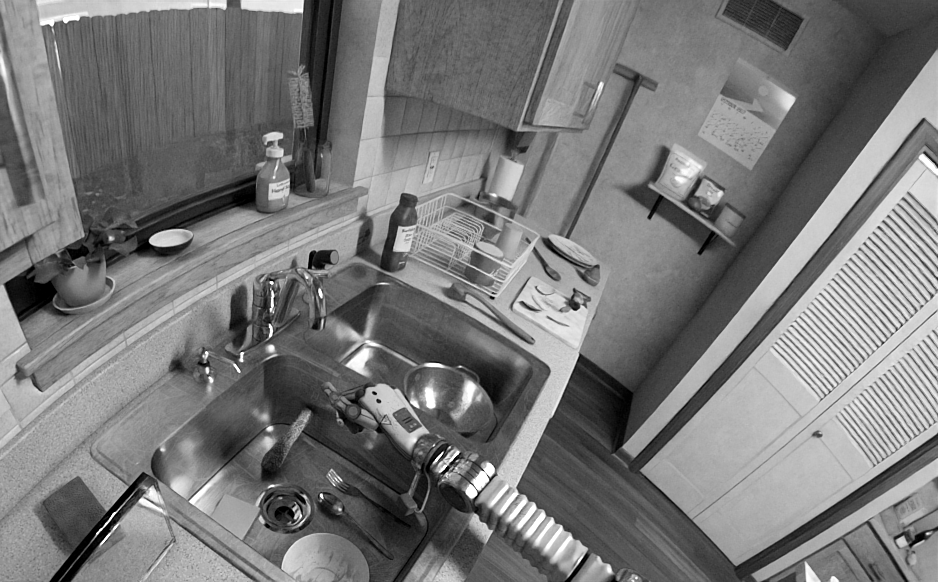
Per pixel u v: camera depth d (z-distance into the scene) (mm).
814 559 1299
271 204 662
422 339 1001
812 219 522
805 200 548
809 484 1150
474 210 1242
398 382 1041
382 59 496
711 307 1277
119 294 555
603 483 1903
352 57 498
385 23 417
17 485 620
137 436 698
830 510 1096
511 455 731
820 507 1148
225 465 904
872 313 537
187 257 601
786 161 595
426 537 851
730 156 770
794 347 892
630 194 1271
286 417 942
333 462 928
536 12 289
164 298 631
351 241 915
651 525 1831
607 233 1527
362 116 613
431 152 872
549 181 1509
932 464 552
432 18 386
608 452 1996
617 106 954
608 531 1789
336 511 878
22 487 633
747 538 1616
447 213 1188
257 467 914
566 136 1243
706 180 913
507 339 871
